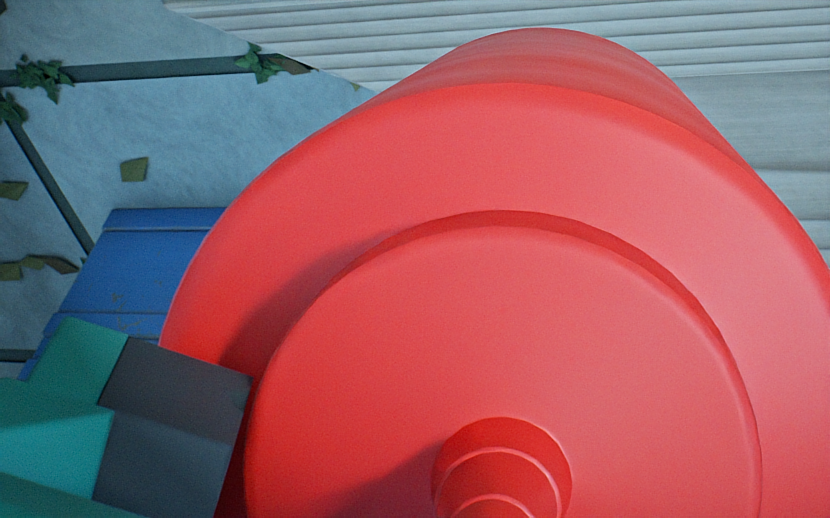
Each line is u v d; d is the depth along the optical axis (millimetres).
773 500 152
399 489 142
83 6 1316
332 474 142
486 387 141
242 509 152
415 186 151
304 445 142
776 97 419
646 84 197
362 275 141
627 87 173
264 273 152
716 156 153
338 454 142
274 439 141
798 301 152
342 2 434
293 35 445
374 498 142
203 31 1301
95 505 99
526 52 206
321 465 142
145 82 1351
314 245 152
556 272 141
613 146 152
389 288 141
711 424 141
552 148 151
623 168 152
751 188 153
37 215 1489
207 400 139
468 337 141
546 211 151
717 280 152
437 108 152
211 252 152
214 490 133
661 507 142
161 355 144
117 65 1351
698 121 178
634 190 151
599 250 141
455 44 433
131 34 1322
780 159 430
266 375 142
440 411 141
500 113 152
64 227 1489
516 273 141
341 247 151
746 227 152
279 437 141
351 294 141
